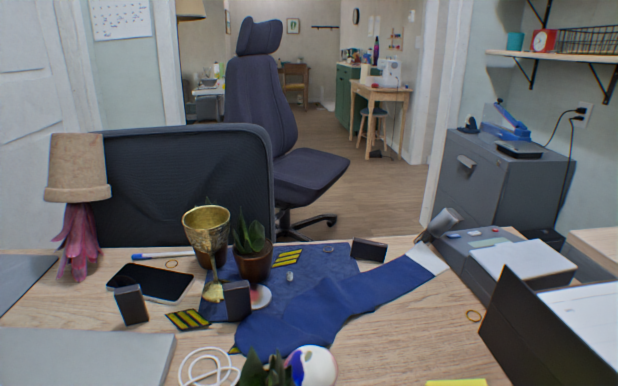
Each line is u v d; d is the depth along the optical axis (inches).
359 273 21.40
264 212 25.50
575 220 50.52
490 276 17.76
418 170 118.03
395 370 14.73
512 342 13.61
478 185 56.60
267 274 20.87
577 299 14.68
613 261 18.38
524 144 51.88
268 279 21.04
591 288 15.35
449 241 22.57
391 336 16.72
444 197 69.59
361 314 18.33
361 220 84.78
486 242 21.87
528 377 12.49
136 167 23.02
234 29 224.07
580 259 20.78
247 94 62.28
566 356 10.65
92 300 18.76
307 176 62.49
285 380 11.62
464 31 59.44
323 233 79.16
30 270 20.87
